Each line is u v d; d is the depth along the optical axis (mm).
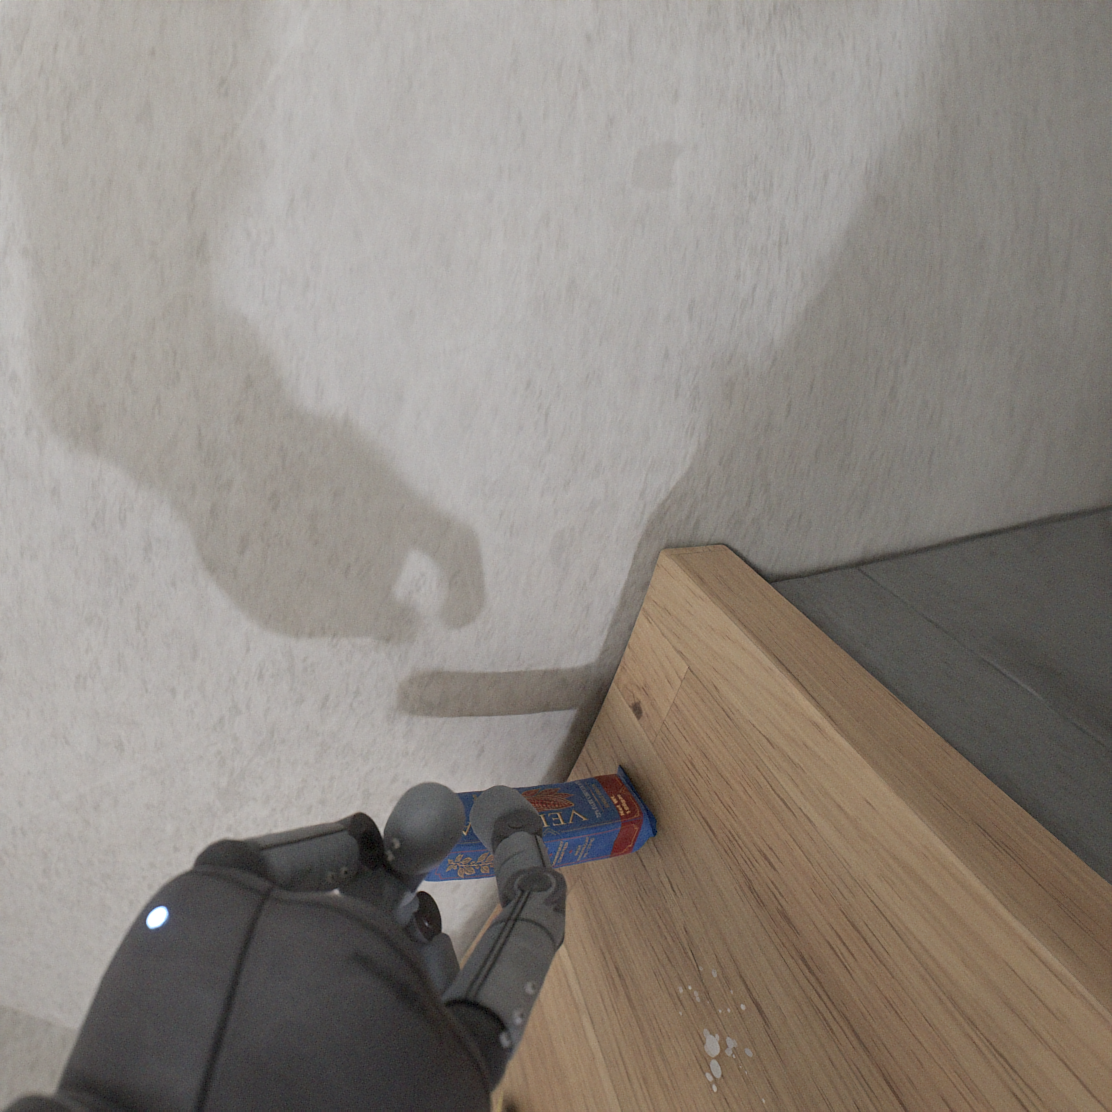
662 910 122
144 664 255
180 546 250
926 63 202
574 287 230
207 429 246
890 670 125
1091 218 184
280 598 248
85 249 246
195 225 241
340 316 239
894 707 90
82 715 261
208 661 253
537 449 235
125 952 72
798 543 225
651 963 113
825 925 65
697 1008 85
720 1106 59
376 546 243
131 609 254
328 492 243
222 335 243
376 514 242
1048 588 127
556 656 239
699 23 218
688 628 177
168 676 255
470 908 253
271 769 254
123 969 67
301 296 240
